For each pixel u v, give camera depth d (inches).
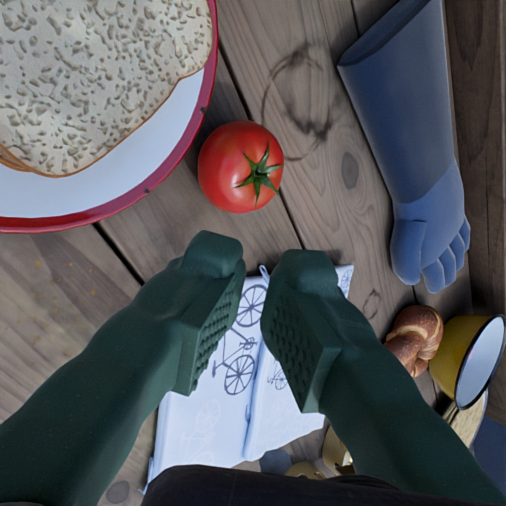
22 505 2.09
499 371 29.26
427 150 15.33
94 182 8.92
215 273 4.54
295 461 18.22
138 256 10.64
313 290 4.62
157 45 7.16
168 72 7.41
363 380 3.60
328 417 3.96
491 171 19.27
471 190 20.76
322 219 14.82
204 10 7.51
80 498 2.50
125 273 10.53
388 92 13.09
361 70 12.38
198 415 12.86
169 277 4.46
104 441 2.70
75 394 2.87
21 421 2.60
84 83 6.61
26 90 6.15
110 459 2.86
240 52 10.86
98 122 6.92
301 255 4.77
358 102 13.33
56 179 8.53
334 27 12.66
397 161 14.84
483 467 58.83
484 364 25.90
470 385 25.57
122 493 12.49
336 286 4.73
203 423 13.12
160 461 12.45
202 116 9.76
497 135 17.92
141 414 3.35
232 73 11.00
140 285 10.96
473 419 29.82
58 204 8.48
